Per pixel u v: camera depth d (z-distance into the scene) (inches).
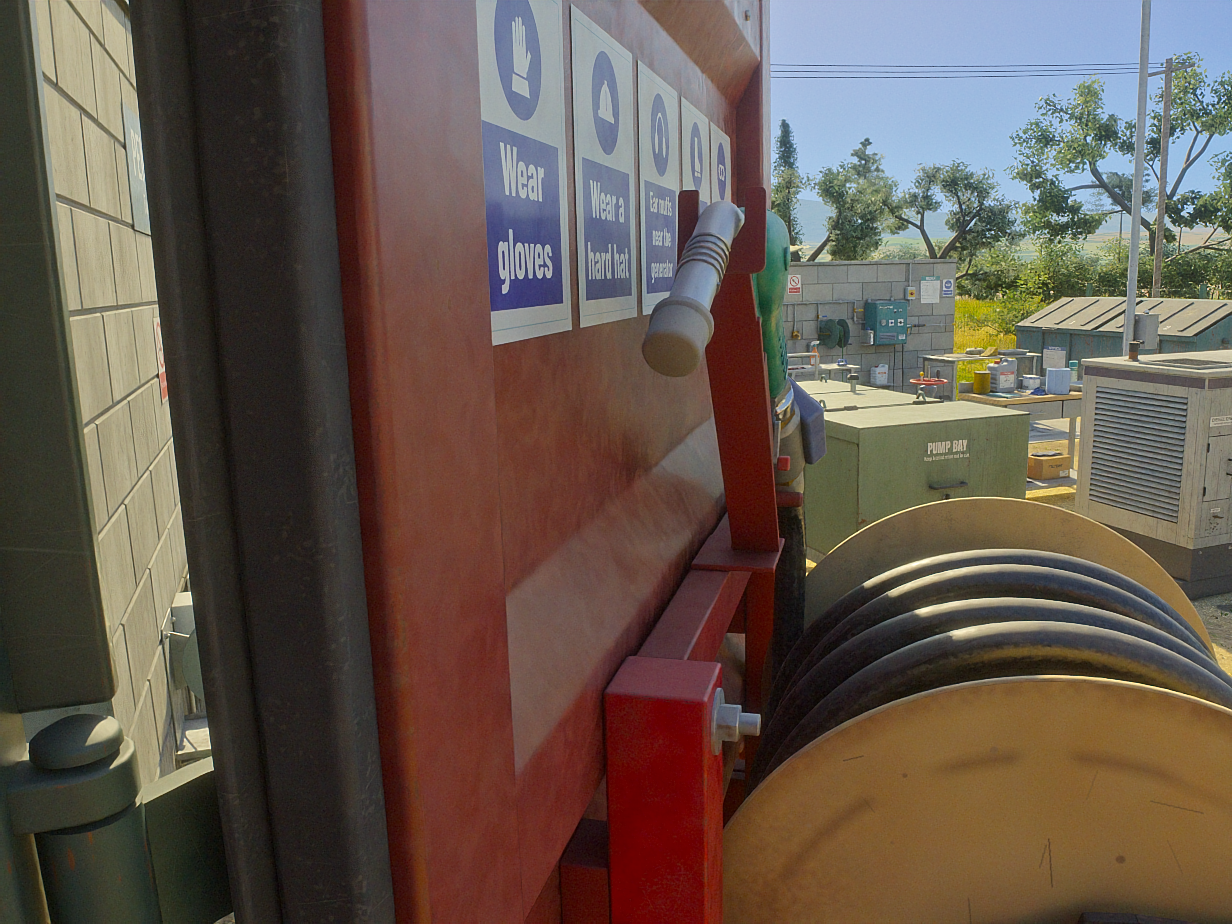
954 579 33.59
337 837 12.21
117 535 83.69
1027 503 40.28
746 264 23.50
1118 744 22.63
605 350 26.52
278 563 11.63
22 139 10.37
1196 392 197.38
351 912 12.40
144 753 85.81
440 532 13.41
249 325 11.10
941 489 172.70
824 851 25.18
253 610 11.87
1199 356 226.19
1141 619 32.27
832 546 180.42
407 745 12.76
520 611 19.88
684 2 32.67
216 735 11.81
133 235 107.42
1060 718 22.88
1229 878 22.51
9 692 11.12
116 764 11.20
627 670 23.07
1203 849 22.55
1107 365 218.81
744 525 31.26
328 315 11.24
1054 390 285.71
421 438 12.78
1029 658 27.64
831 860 25.18
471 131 14.07
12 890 10.56
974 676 28.78
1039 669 28.34
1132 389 213.20
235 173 10.78
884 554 42.30
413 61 12.26
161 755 95.44
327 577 11.54
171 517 120.46
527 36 19.99
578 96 23.48
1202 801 22.35
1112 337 459.48
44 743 10.97
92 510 11.51
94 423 79.15
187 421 11.07
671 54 33.54
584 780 20.92
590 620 22.58
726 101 45.74
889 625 31.67
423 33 12.50
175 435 11.11
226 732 11.82
